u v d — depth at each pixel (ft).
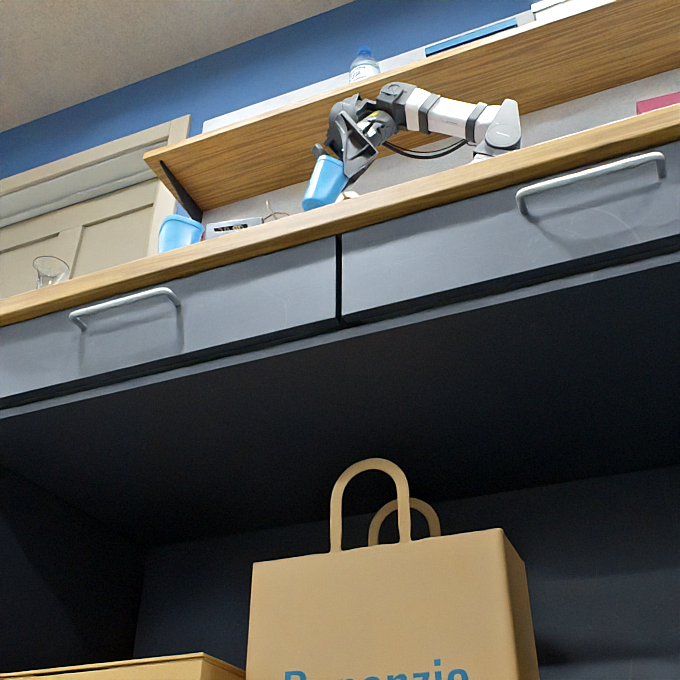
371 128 4.864
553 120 5.950
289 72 7.721
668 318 3.157
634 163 2.957
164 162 6.491
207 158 6.456
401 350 3.344
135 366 3.578
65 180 8.351
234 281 3.614
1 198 8.568
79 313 3.730
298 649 3.294
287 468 4.285
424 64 5.724
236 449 4.099
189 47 8.390
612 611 4.000
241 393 3.634
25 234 8.636
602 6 5.345
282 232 3.567
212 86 8.114
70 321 3.912
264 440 4.016
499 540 3.215
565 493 4.411
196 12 8.054
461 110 4.884
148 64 8.563
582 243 2.994
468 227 3.252
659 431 3.942
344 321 3.521
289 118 6.121
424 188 3.373
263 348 3.420
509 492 4.538
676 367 3.456
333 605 3.338
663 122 3.069
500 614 3.056
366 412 3.780
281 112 6.077
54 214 8.627
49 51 8.428
